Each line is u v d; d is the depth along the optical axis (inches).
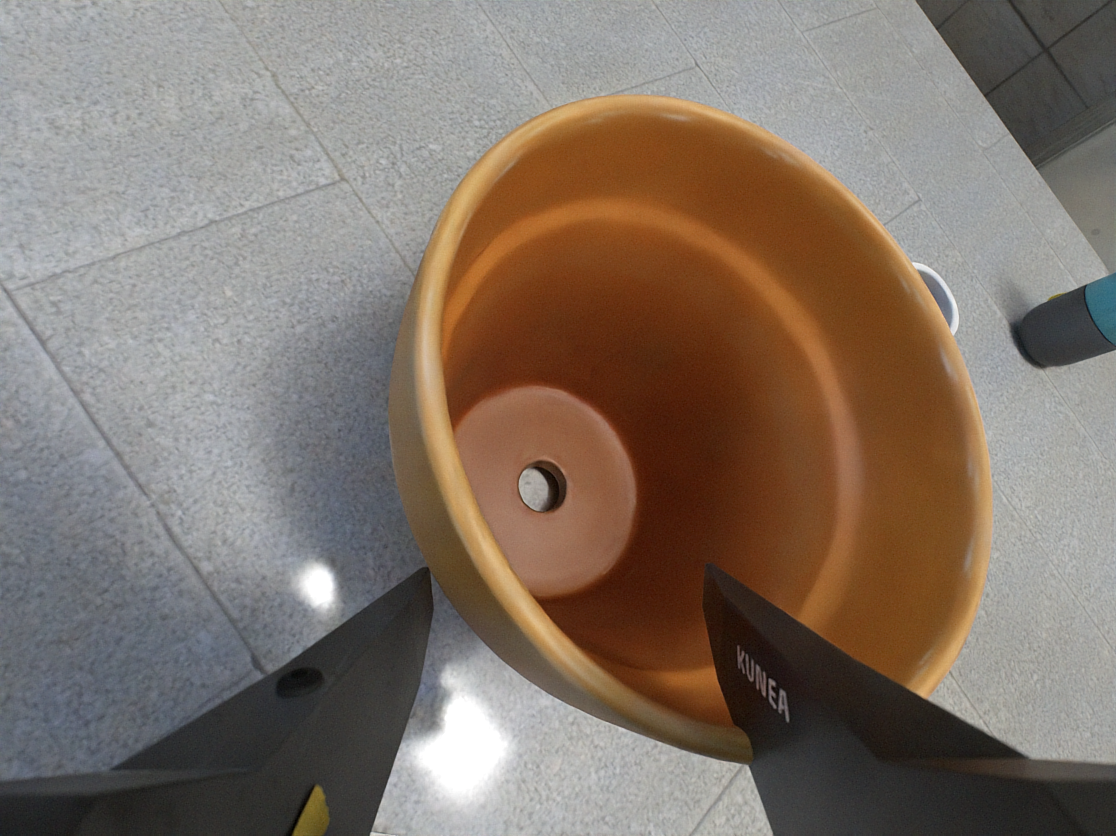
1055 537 14.35
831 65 16.67
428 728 7.76
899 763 2.46
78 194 7.98
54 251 7.67
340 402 8.55
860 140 16.12
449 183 10.40
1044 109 41.92
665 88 13.50
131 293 7.88
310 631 7.55
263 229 8.84
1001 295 16.66
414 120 10.50
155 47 9.01
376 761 3.72
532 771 8.11
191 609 7.13
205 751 2.69
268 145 9.27
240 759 2.63
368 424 8.61
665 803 8.70
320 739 3.06
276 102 9.54
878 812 2.61
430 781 7.59
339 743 3.25
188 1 9.45
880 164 16.17
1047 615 13.37
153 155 8.53
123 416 7.43
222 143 8.98
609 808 8.37
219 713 2.95
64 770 6.28
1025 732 12.02
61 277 7.61
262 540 7.64
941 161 17.55
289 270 8.82
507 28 12.08
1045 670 12.81
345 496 8.20
